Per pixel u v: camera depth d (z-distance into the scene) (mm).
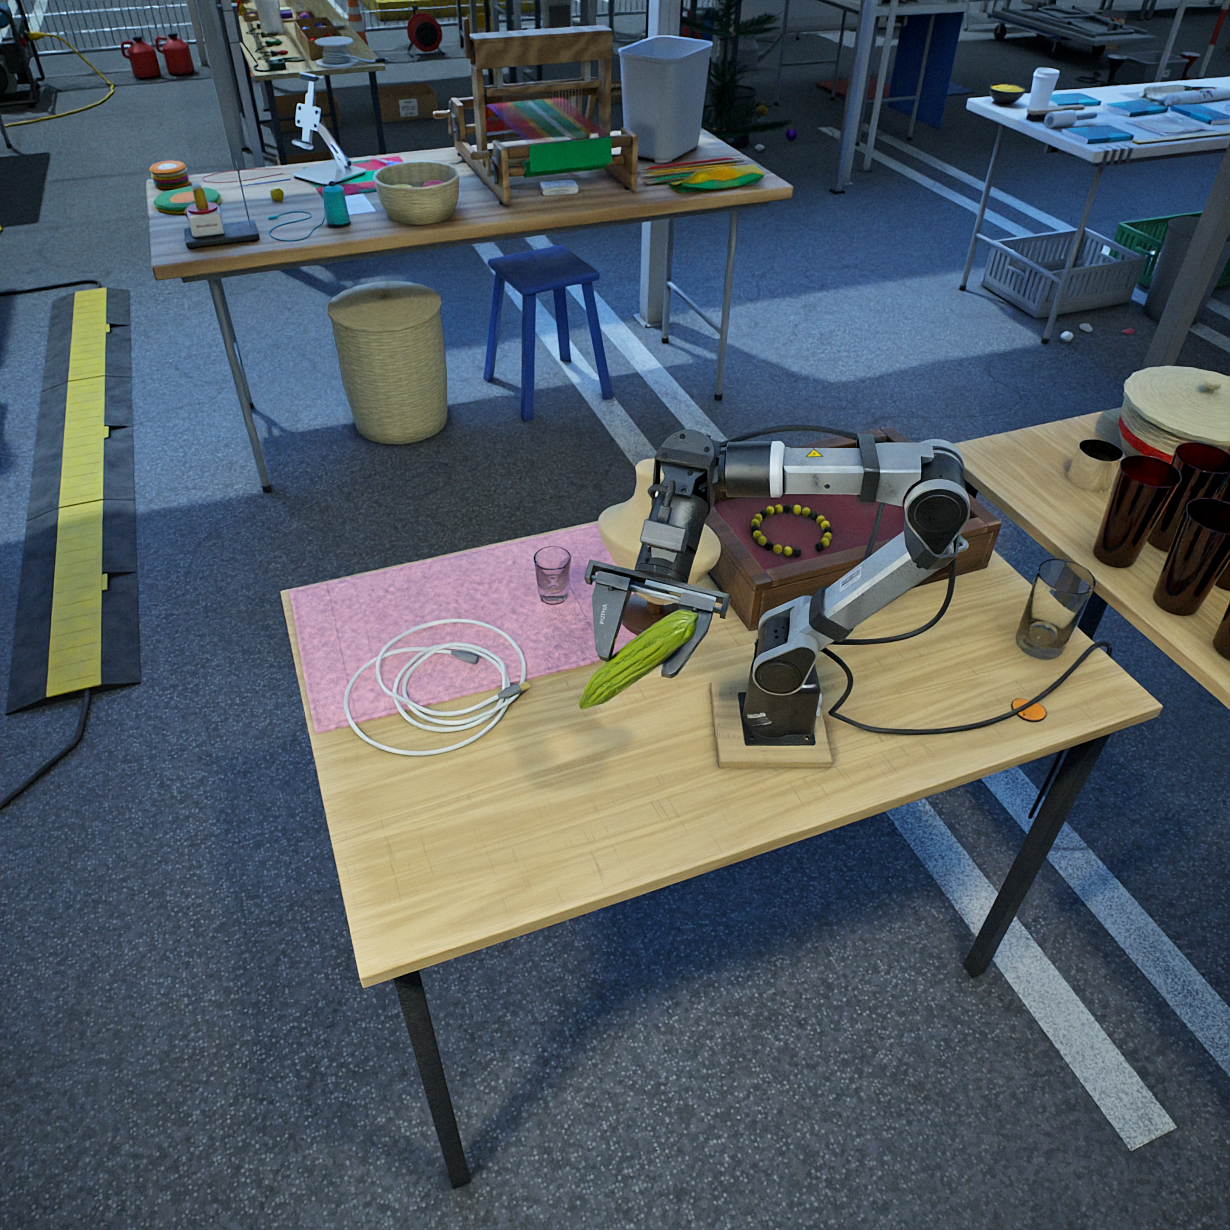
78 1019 1719
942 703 1306
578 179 2898
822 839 2035
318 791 2110
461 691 1305
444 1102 1319
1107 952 1846
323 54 3925
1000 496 1623
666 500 951
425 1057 1220
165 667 2387
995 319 3950
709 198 2810
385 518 2863
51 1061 1662
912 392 3479
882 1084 1657
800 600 1173
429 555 2734
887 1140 1588
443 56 7296
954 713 1292
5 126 5822
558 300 3411
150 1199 1504
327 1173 1539
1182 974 1812
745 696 1288
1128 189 5223
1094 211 4947
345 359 3001
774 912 1904
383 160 2975
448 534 2808
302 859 1980
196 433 3205
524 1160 1559
